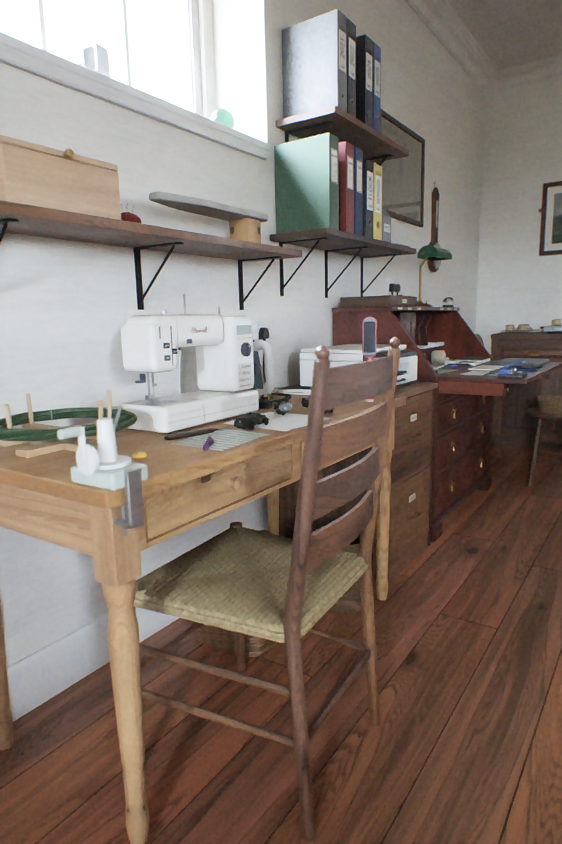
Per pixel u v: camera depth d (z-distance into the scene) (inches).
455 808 47.06
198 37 88.59
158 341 53.62
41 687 61.11
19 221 48.90
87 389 63.87
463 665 66.30
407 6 125.77
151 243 64.26
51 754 54.05
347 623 76.04
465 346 132.06
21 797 49.19
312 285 102.01
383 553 80.58
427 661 67.24
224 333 62.08
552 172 171.00
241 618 43.93
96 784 50.40
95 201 52.69
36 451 46.86
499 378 93.16
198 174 75.75
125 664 41.12
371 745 54.23
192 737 55.83
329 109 83.50
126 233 56.75
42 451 47.32
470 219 176.26
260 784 49.97
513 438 171.40
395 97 124.41
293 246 95.94
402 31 124.66
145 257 69.32
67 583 63.73
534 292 179.00
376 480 52.23
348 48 85.60
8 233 54.88
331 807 47.44
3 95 53.42
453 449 107.39
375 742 54.60
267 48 85.81
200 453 46.61
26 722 58.50
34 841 44.96
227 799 48.48
